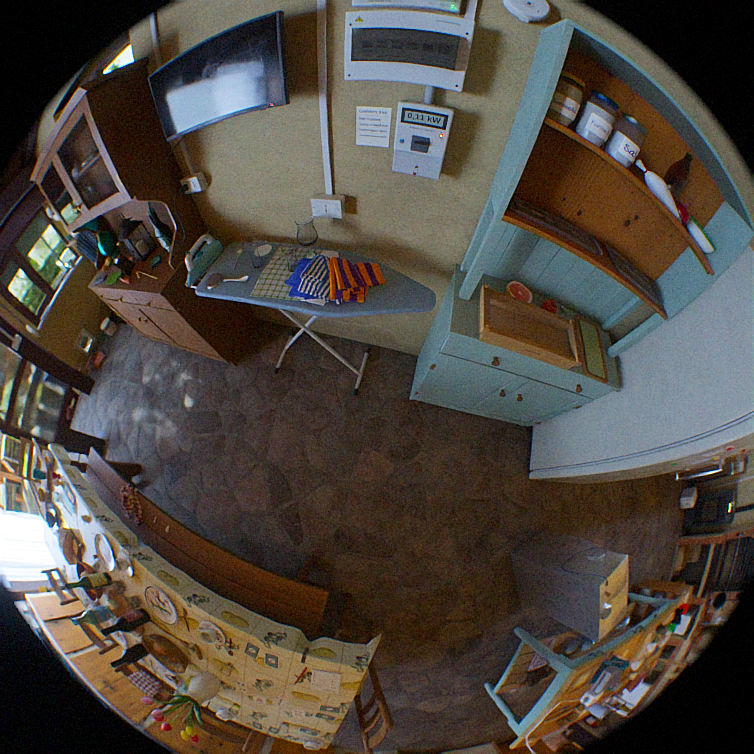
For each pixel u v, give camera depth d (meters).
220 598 0.590
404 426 1.551
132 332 1.726
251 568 0.801
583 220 0.520
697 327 0.343
